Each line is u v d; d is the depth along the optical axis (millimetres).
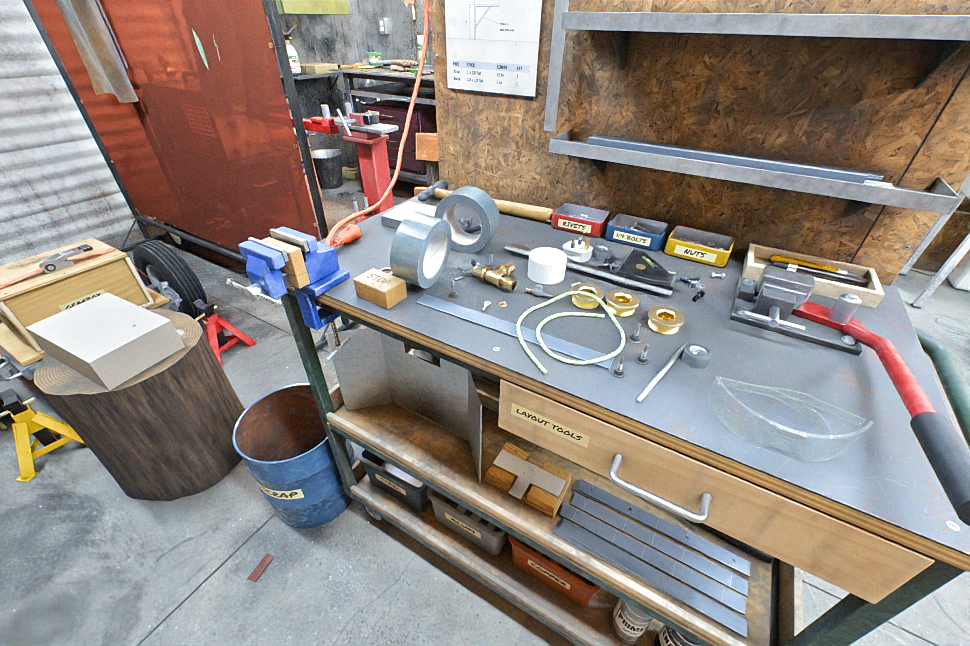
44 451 1364
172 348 1141
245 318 2057
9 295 1281
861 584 422
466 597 1081
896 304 662
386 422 949
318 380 892
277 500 1125
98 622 1026
